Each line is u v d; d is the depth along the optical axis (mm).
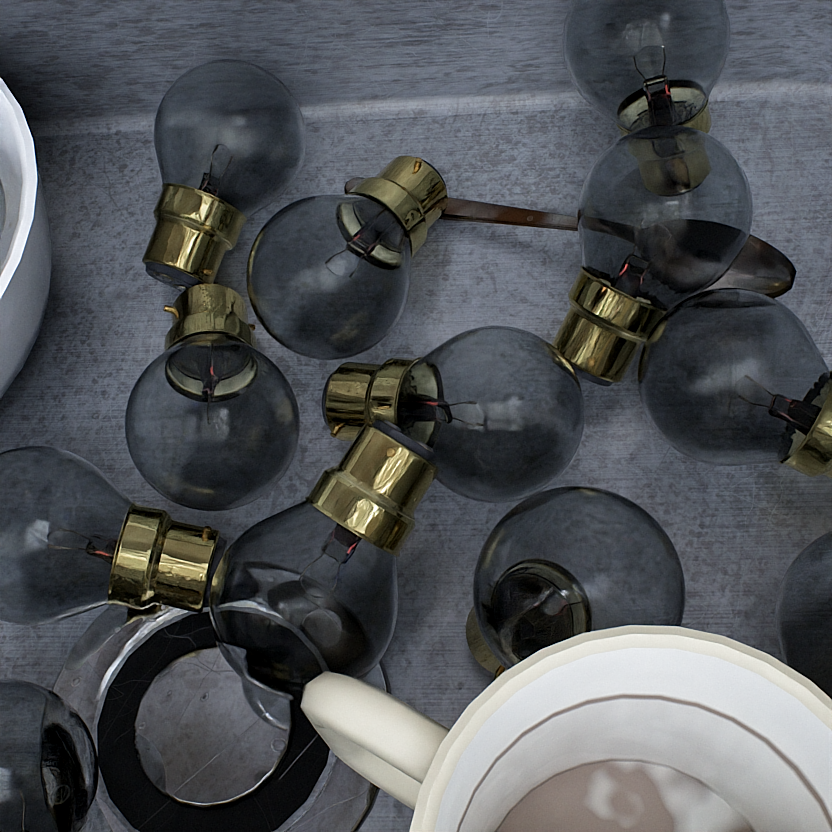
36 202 310
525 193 370
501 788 251
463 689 300
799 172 363
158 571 298
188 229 347
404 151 382
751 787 251
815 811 223
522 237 362
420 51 373
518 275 356
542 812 278
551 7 357
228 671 305
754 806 258
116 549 294
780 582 304
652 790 277
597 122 380
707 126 342
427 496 326
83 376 355
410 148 383
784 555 308
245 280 365
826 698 197
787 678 198
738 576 306
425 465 284
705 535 312
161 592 300
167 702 303
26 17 366
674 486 320
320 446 336
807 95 375
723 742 242
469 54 374
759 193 361
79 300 368
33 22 368
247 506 330
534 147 378
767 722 216
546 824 276
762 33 363
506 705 205
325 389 323
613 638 205
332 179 380
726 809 274
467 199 371
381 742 214
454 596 312
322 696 222
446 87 385
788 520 312
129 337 360
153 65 381
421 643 307
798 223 354
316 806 289
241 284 365
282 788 293
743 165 366
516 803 276
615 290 311
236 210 352
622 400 333
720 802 275
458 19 362
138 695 308
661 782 278
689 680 217
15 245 300
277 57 377
